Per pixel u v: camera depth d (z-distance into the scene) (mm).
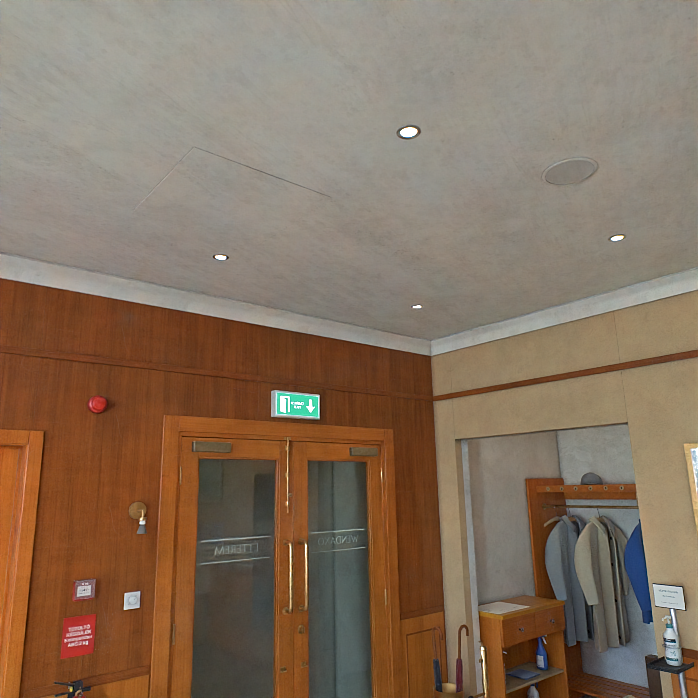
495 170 2200
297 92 1746
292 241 2794
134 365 3242
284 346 3928
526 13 1470
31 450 2845
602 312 3714
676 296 3388
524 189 2345
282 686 3464
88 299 3169
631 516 5150
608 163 2167
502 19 1488
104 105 1788
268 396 3775
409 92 1756
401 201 2424
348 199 2399
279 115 1852
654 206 2512
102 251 2867
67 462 2951
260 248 2868
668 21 1505
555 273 3286
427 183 2284
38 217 2502
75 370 3058
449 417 4605
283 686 3468
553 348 3967
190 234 2696
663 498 3305
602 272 3285
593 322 3766
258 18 1470
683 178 2285
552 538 4993
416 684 4095
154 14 1451
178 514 3267
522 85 1735
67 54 1577
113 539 3021
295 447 3837
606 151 2088
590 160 2136
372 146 2030
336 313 3955
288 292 3515
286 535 3672
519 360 4166
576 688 4843
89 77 1666
